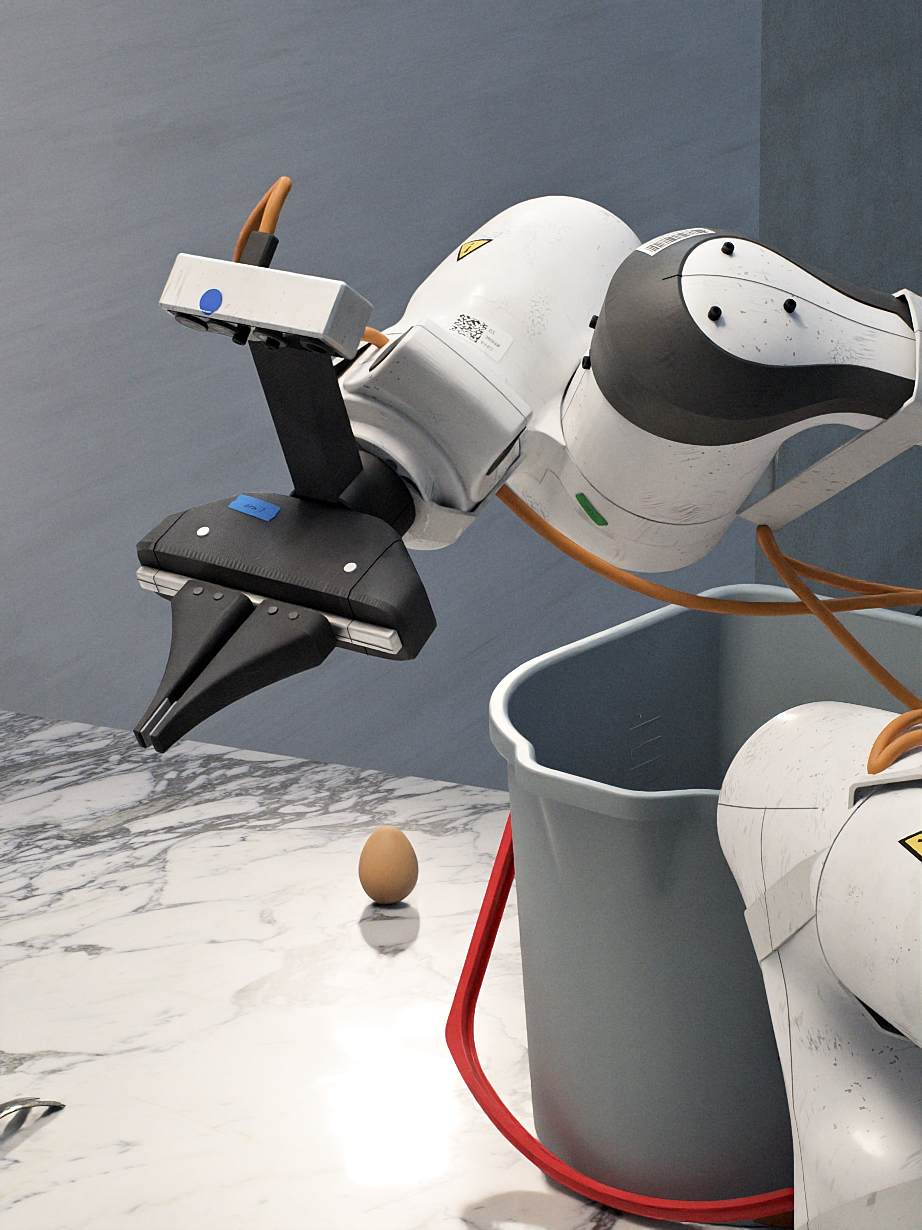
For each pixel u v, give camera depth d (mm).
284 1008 1931
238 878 2143
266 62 3054
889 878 1158
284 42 3082
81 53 2752
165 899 2108
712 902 1580
